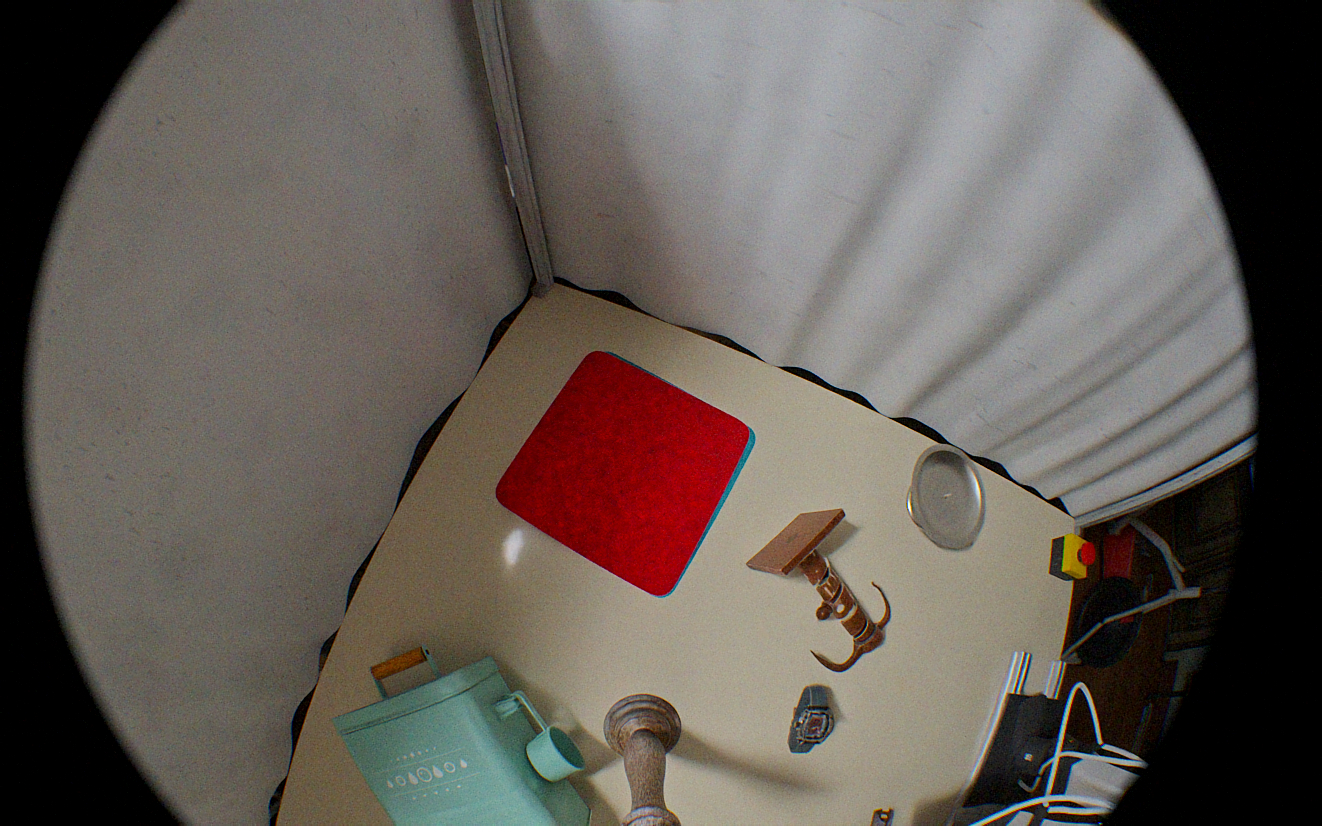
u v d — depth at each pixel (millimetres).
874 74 214
